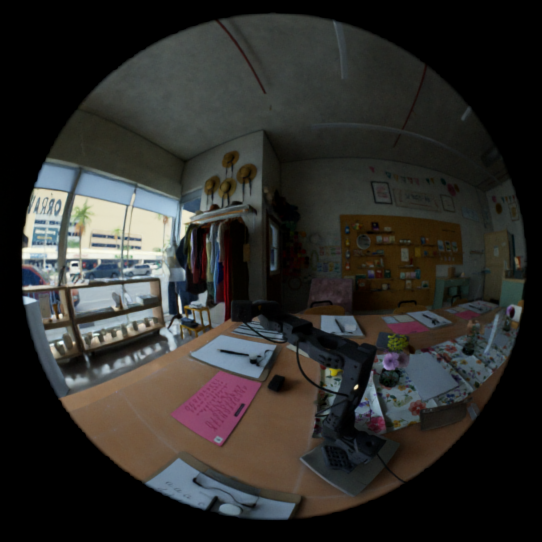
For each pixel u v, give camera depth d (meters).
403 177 2.227
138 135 1.286
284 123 1.884
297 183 3.066
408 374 0.270
